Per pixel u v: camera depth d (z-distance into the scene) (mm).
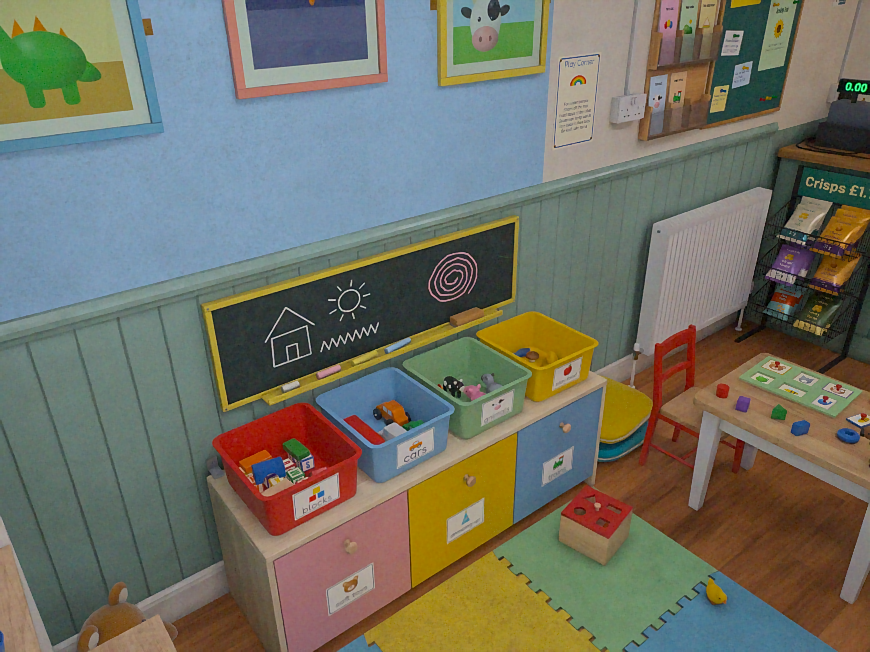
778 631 1933
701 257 2994
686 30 2489
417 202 2023
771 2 2771
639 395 2676
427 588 2091
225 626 1985
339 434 1807
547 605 2018
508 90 2087
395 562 1928
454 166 2062
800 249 3190
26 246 1424
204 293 1705
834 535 2267
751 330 3516
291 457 1911
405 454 1846
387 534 1862
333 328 1970
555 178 2364
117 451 1714
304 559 1696
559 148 2320
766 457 2627
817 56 3181
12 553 1083
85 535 1743
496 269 2313
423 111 1919
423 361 2181
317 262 1880
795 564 2159
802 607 2016
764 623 1956
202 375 1785
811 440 1980
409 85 1860
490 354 2199
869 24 3379
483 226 2197
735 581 2101
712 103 2772
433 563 2045
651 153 2658
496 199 2207
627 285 2894
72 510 1697
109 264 1539
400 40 1794
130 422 1707
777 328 3528
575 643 1904
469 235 2176
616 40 2306
